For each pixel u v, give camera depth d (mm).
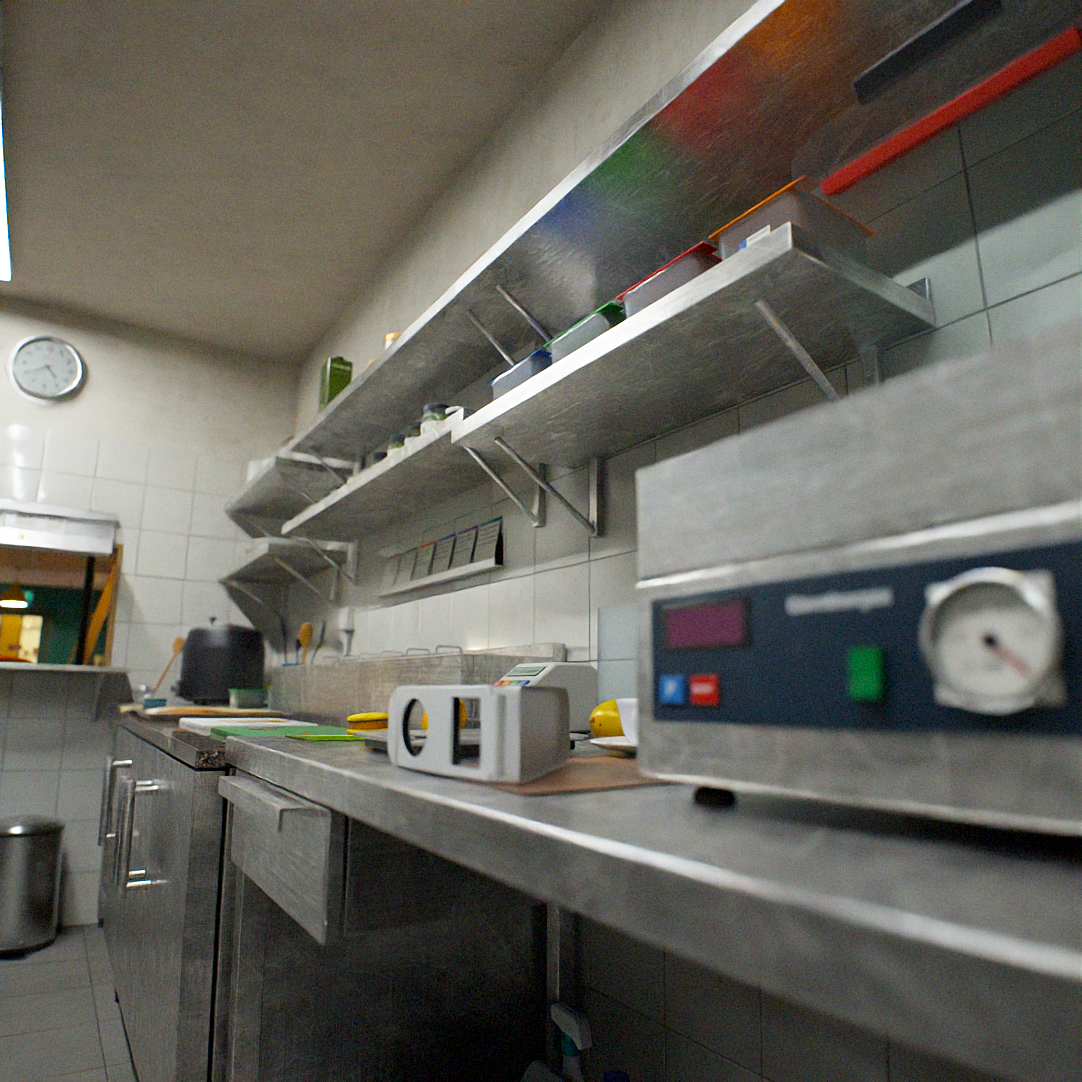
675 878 332
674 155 1097
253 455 3531
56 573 10815
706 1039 1120
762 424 1178
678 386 1157
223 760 1143
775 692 441
